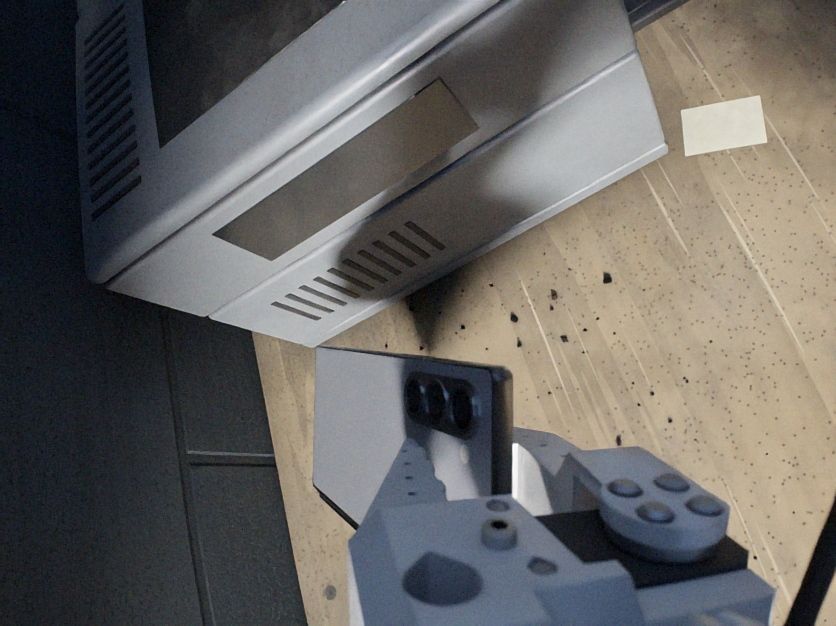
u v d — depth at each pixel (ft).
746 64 1.120
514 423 1.182
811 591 0.257
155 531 1.100
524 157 1.008
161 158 0.921
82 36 1.165
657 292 1.109
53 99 1.338
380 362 0.683
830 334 0.958
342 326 1.385
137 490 1.106
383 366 0.674
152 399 1.229
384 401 0.669
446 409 0.531
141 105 0.985
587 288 1.174
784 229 1.028
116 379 1.174
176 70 0.954
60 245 1.193
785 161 1.050
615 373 1.112
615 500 0.356
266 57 0.849
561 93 0.894
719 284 1.061
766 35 1.112
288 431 1.450
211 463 1.290
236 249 0.995
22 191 1.161
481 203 1.094
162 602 1.044
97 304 1.213
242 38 0.888
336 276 1.171
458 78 0.803
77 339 1.135
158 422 1.217
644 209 1.156
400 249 1.153
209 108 0.889
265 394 1.511
